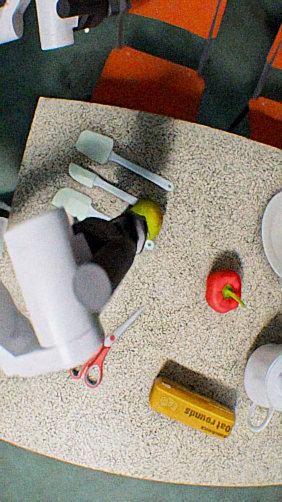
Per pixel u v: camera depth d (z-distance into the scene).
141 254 0.670
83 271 0.236
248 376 0.575
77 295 0.241
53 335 0.254
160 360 0.636
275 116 1.044
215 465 0.596
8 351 0.268
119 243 0.298
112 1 0.542
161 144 0.709
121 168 0.700
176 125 0.718
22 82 1.570
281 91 1.568
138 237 0.434
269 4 1.695
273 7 1.691
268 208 0.667
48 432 0.610
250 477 0.588
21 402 0.620
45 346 0.262
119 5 0.566
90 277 0.235
